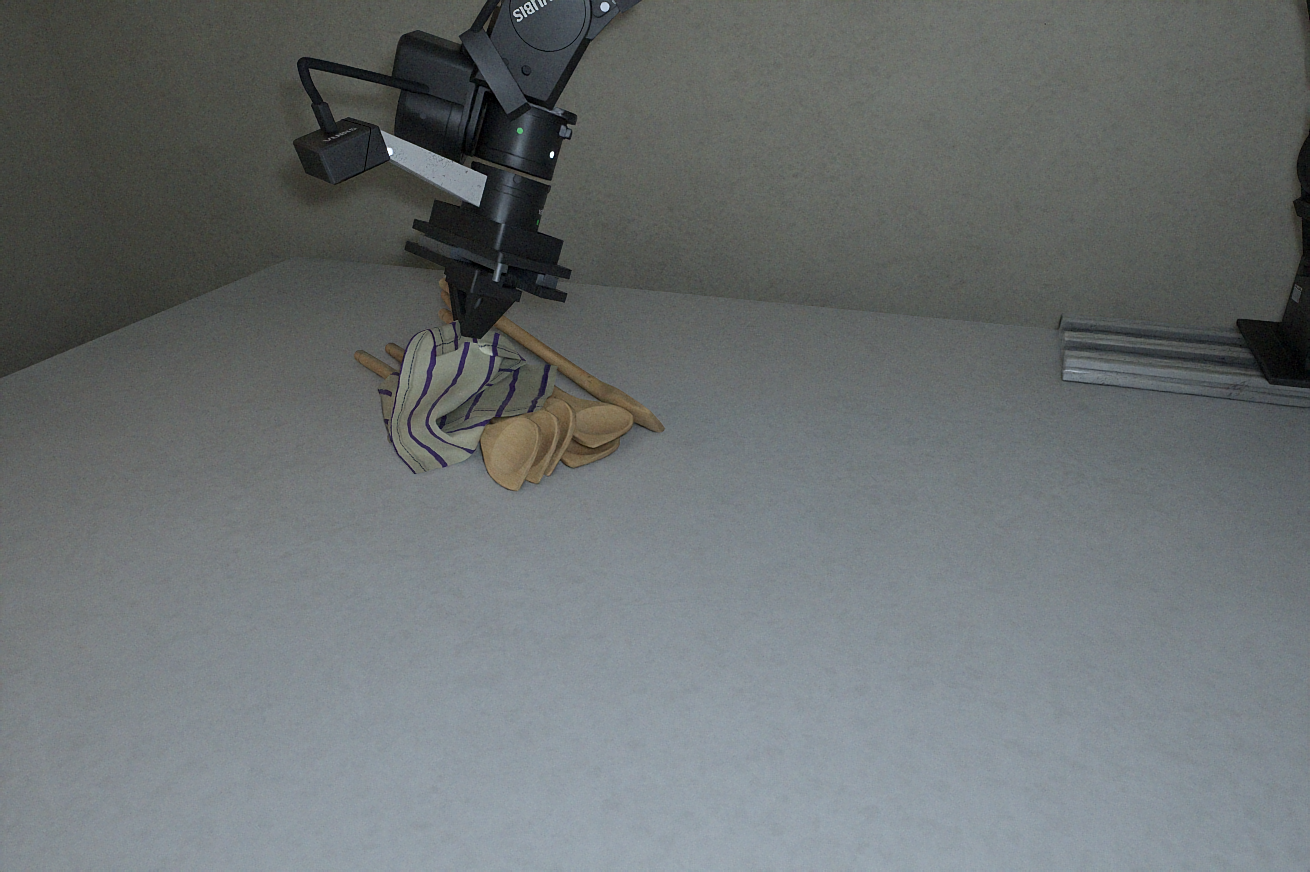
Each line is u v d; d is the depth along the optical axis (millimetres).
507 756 422
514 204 661
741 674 468
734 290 1157
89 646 494
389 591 534
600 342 875
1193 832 381
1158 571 541
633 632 498
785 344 864
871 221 1072
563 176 1158
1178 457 662
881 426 712
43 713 450
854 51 1000
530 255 668
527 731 436
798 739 429
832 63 1011
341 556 566
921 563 551
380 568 554
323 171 579
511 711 447
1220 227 969
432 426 653
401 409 692
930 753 420
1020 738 427
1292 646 481
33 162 1285
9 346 1285
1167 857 370
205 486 644
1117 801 395
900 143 1026
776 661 476
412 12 1124
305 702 455
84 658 486
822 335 883
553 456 647
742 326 908
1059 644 485
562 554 565
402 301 989
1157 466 651
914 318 921
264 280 1061
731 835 382
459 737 433
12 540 587
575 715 444
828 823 387
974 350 845
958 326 900
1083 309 1045
